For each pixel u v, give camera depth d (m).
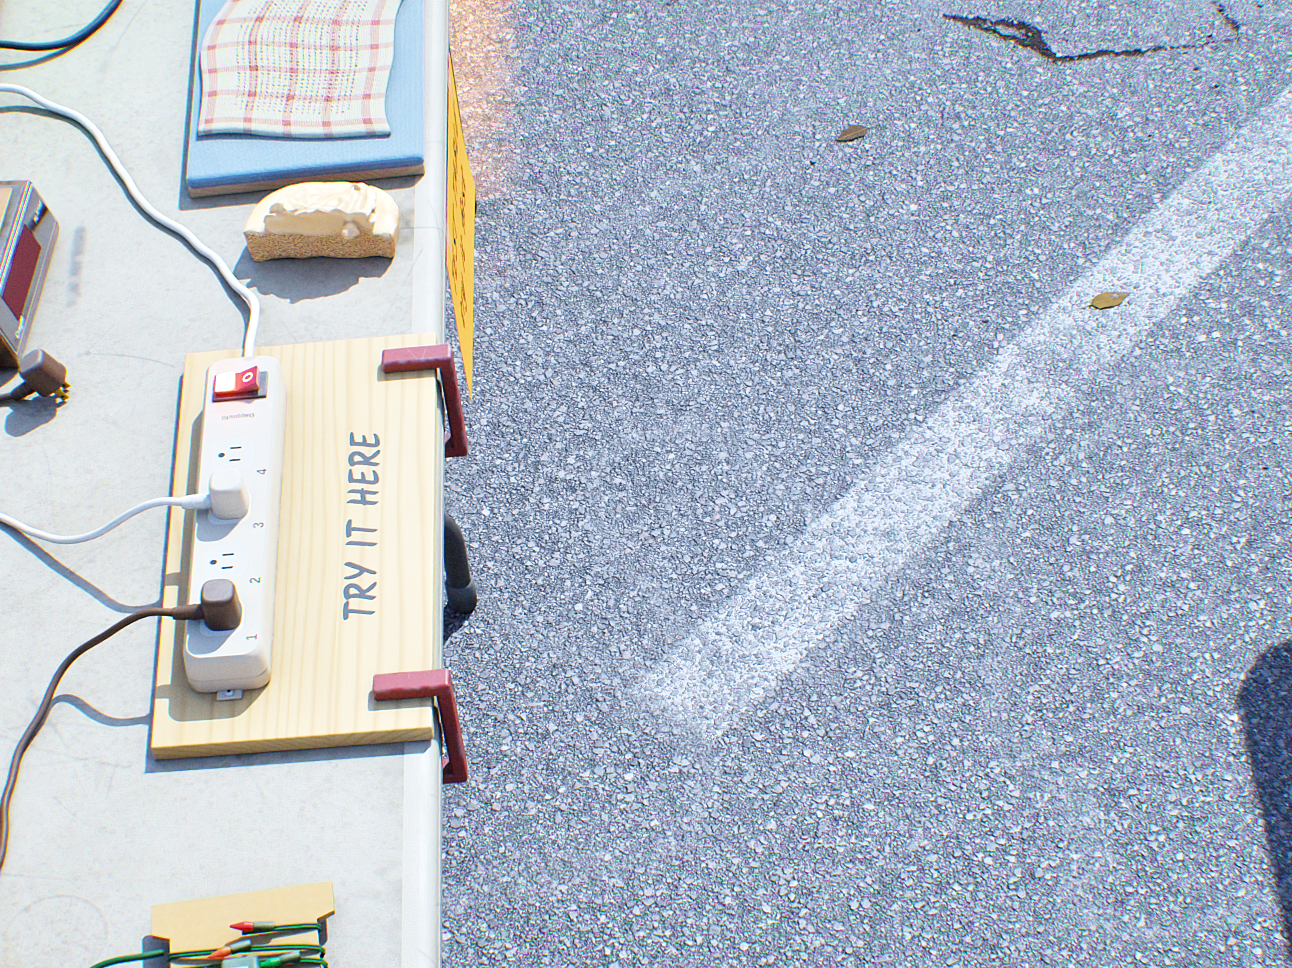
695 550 3.312
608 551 3.321
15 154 2.689
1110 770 3.068
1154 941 2.924
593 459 3.416
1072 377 3.446
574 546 3.330
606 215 3.689
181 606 2.222
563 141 3.788
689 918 2.986
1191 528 3.279
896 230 3.632
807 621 3.232
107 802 2.187
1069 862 2.995
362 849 2.142
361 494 2.353
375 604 2.276
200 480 2.326
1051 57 3.829
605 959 2.961
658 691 3.183
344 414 2.414
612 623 3.251
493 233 3.682
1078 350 3.474
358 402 2.422
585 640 3.238
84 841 2.164
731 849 3.039
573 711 3.174
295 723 2.204
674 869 3.028
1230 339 3.468
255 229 2.546
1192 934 2.925
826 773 3.094
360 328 2.501
